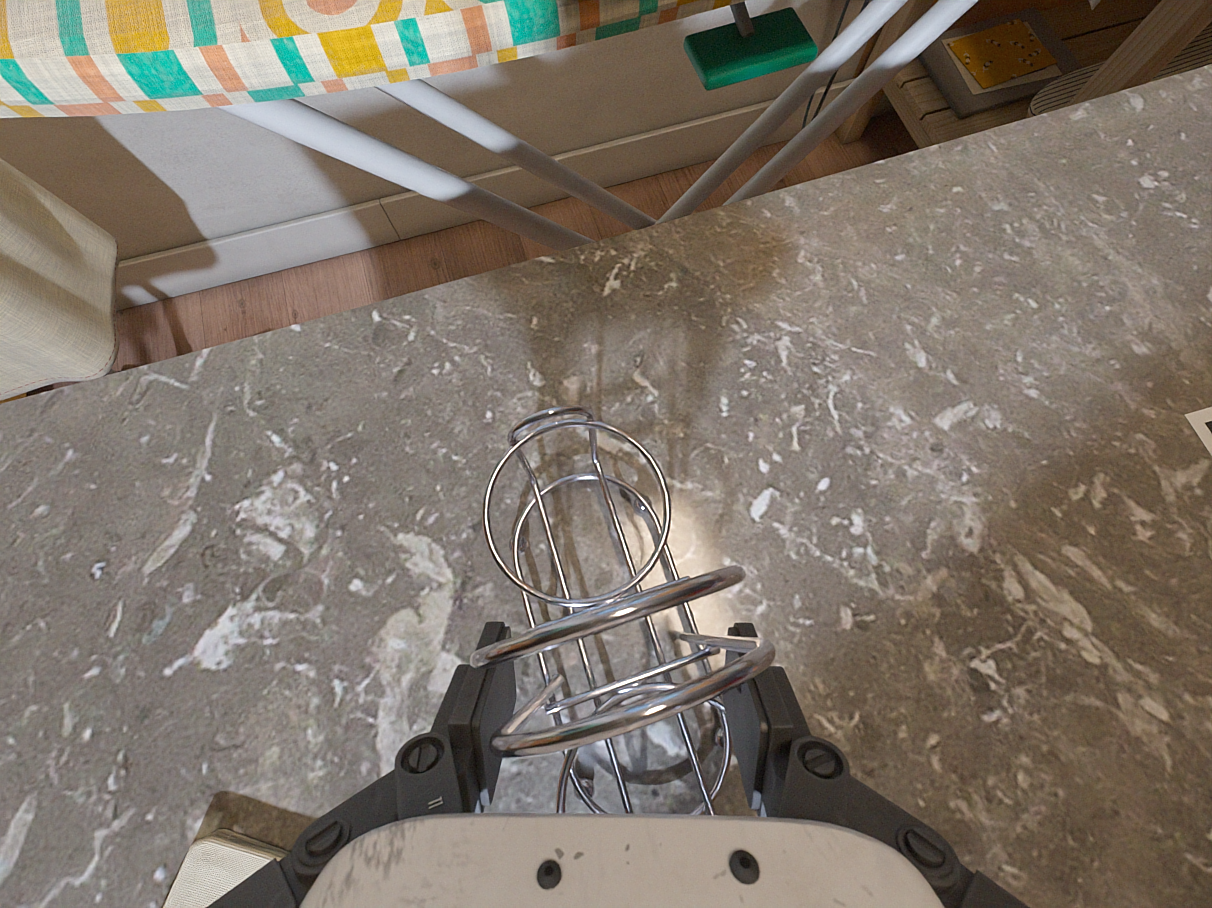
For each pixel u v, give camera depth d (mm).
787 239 312
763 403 282
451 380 287
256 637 249
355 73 230
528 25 230
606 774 232
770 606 252
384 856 82
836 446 275
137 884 221
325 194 1103
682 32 1015
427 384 286
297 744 236
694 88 1136
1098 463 272
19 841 226
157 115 879
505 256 1247
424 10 220
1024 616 250
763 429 278
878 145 1336
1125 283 302
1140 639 247
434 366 289
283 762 234
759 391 284
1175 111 338
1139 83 758
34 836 226
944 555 258
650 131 1200
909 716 238
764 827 85
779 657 245
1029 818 227
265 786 231
